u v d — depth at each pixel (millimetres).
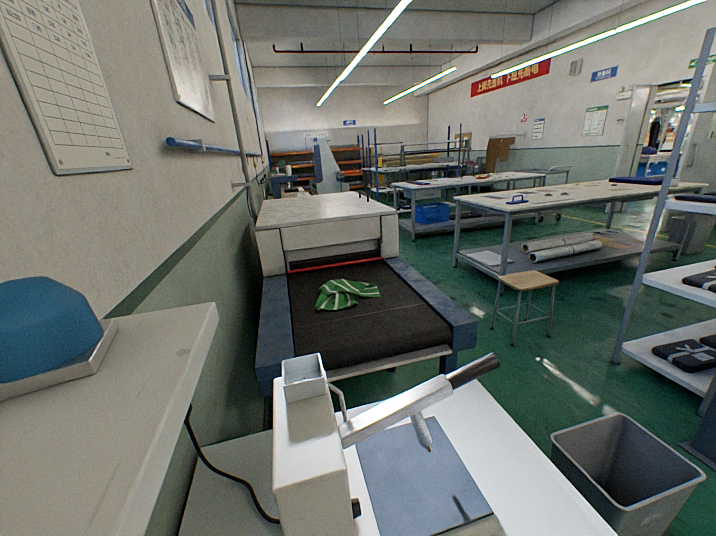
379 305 1198
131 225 547
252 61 7926
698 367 1652
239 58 4902
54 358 176
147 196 631
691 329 2014
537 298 2826
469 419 698
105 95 519
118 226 504
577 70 6039
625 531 910
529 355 2087
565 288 2976
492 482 566
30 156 346
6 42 332
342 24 5396
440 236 4976
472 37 6023
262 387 899
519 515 513
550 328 2234
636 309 2540
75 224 402
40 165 358
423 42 6014
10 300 166
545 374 1909
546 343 2197
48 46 397
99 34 539
